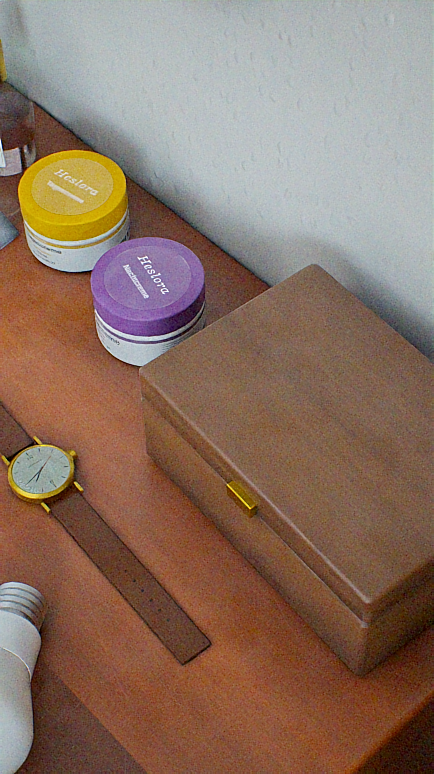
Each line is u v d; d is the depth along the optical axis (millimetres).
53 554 707
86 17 815
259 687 659
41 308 810
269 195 770
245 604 687
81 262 818
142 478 735
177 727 647
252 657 669
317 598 645
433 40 598
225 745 641
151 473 737
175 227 850
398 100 638
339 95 670
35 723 650
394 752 682
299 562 641
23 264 833
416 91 625
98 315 771
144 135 841
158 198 872
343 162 698
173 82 781
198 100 771
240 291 816
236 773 633
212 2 708
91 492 730
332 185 717
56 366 783
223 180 799
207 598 689
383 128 658
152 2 752
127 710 653
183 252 778
